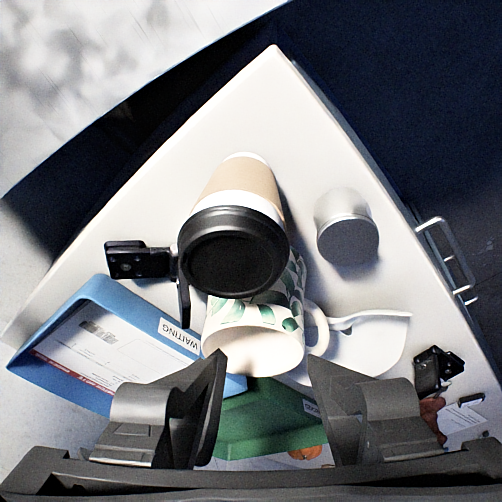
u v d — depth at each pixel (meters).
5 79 0.269
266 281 0.190
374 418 0.097
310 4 0.877
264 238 0.168
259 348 0.299
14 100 0.284
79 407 0.590
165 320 0.378
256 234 0.166
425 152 1.179
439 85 1.006
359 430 0.130
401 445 0.085
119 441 0.086
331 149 0.244
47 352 0.478
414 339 0.410
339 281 0.340
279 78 0.211
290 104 0.223
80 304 0.389
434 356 0.400
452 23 0.867
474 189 1.267
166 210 0.290
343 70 1.007
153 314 0.368
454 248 0.451
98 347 0.448
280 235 0.177
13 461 0.443
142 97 1.094
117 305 0.333
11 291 0.593
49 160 0.824
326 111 0.236
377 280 0.337
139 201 0.284
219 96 0.224
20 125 0.303
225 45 0.973
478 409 0.593
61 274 0.357
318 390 0.151
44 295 0.387
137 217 0.296
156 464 0.084
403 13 0.868
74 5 0.229
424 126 1.111
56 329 0.426
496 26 0.848
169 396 0.101
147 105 1.114
